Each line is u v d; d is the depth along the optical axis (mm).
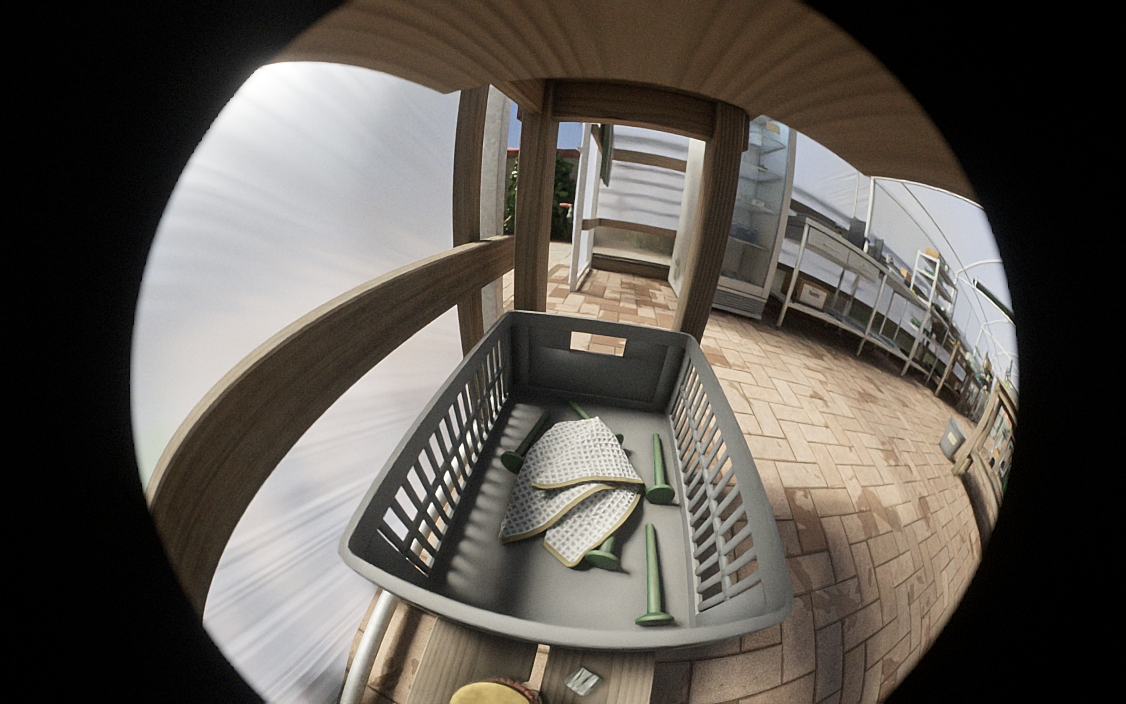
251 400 95
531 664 175
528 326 436
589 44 51
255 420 99
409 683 203
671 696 232
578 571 264
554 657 184
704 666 274
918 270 1220
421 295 287
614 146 1693
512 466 362
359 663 172
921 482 500
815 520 511
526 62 67
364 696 134
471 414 338
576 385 492
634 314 1562
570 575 259
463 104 280
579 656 187
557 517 298
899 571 254
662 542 296
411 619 315
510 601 226
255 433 98
